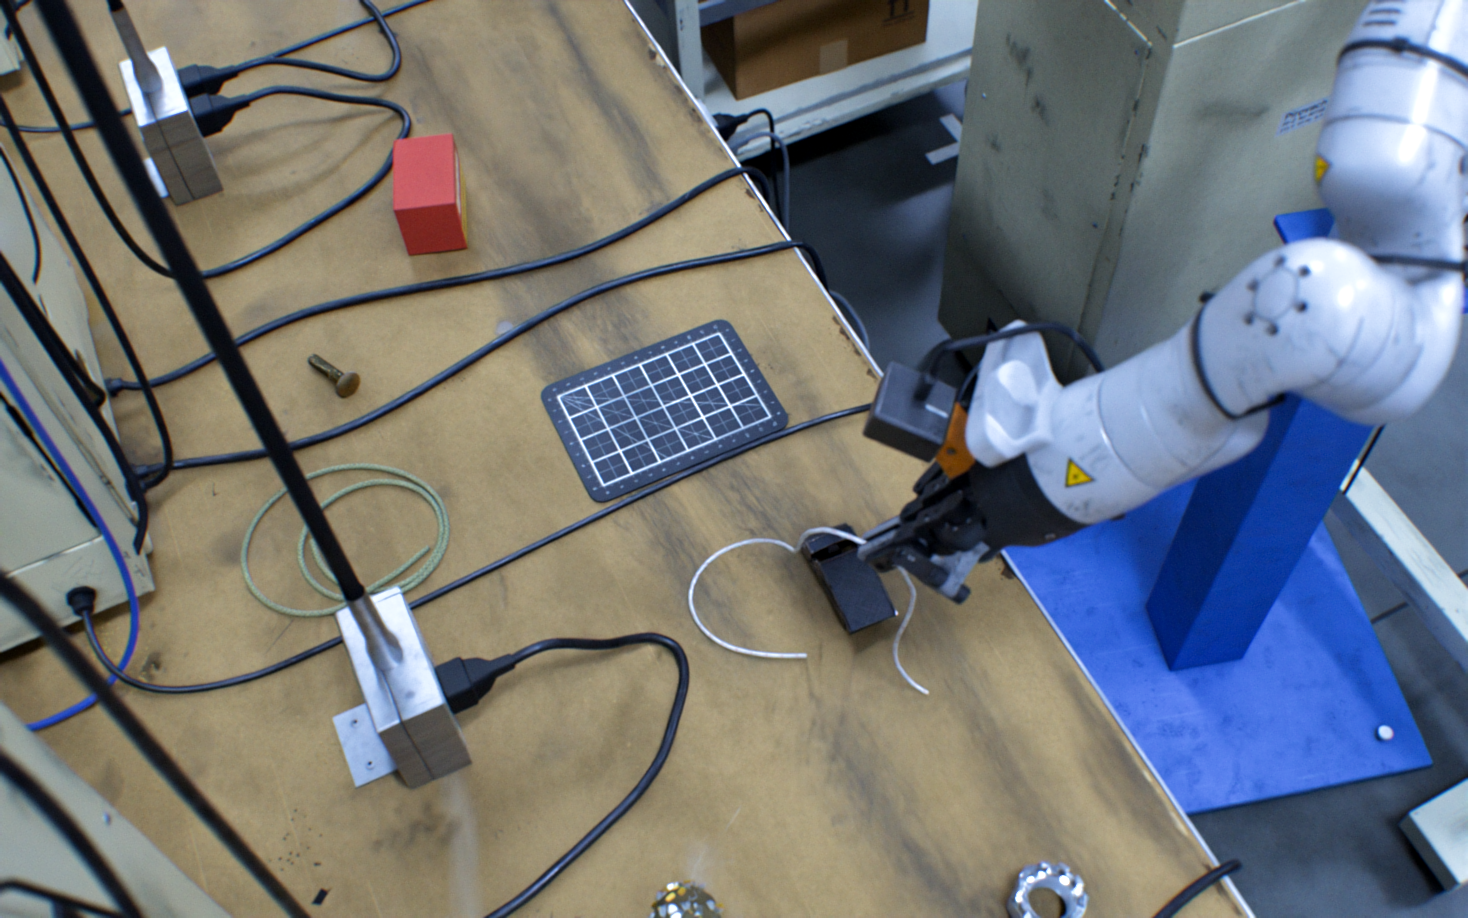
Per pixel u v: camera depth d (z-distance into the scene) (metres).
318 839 1.011
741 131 2.250
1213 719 1.830
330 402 1.229
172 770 0.592
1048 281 1.804
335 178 1.381
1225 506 1.601
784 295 1.277
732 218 1.332
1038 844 0.990
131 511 1.101
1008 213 1.834
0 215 1.045
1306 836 1.753
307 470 1.190
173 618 1.116
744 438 1.187
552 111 1.423
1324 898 1.709
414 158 1.304
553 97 1.434
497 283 1.298
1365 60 0.656
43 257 1.156
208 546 1.152
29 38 1.525
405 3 1.517
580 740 1.045
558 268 1.305
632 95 1.431
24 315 0.939
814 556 1.110
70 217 1.367
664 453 1.182
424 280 1.303
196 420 1.223
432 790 1.028
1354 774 1.780
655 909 0.970
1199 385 0.683
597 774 1.030
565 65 1.460
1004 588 1.103
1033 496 0.771
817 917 0.967
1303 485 1.516
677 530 1.143
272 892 0.721
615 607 1.106
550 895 0.983
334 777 1.037
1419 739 1.802
